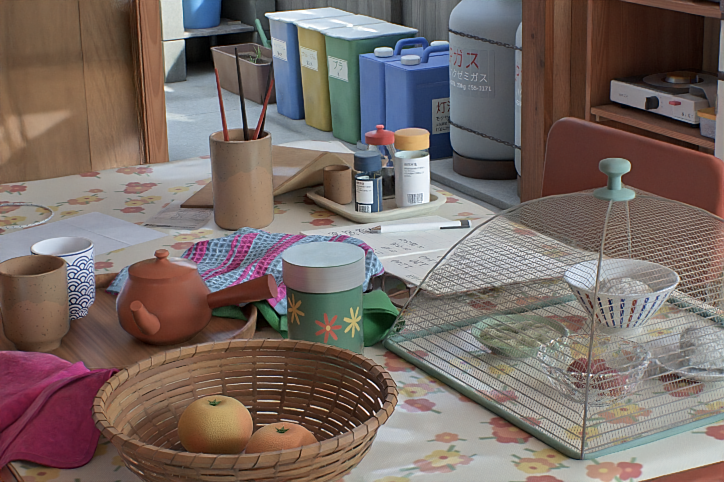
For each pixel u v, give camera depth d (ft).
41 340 4.921
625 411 4.457
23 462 4.211
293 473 3.734
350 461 3.864
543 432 4.280
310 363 4.385
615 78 12.800
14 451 4.216
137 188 7.069
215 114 19.437
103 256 6.056
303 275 4.611
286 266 4.657
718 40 13.132
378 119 16.935
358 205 6.425
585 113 12.961
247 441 4.155
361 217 6.342
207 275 5.451
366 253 5.410
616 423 4.193
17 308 4.882
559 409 4.480
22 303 4.872
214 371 4.403
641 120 12.336
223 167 6.273
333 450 3.736
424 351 4.966
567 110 13.316
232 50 21.249
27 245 6.218
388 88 16.604
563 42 13.107
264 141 6.277
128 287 4.966
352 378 4.748
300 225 6.411
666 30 13.078
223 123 6.218
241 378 4.412
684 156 6.232
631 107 12.828
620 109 12.761
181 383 4.354
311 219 6.492
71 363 4.687
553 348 4.322
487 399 4.512
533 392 4.611
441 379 4.699
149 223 6.488
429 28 18.330
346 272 4.617
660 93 12.246
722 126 10.636
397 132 6.490
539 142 13.316
